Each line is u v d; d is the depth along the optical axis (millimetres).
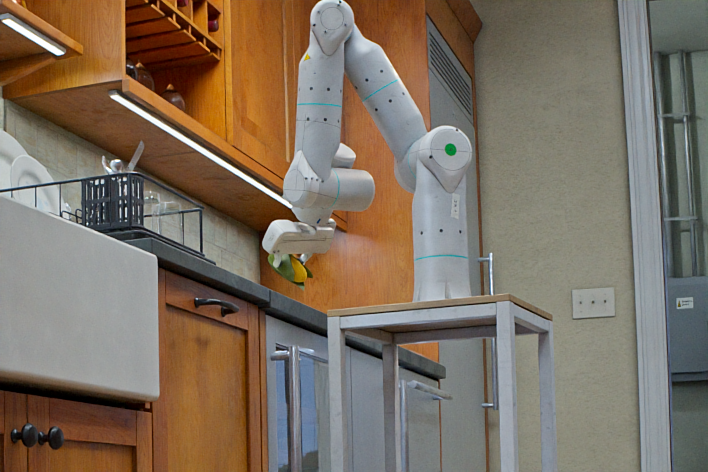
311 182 2954
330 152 2967
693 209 7019
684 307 6963
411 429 3861
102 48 2868
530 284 4933
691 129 7076
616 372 4800
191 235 3930
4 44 2757
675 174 7109
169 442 2295
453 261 2912
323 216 3165
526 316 2825
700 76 7059
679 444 7076
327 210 3158
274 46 3731
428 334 3140
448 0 4601
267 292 2682
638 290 4745
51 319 1836
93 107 3046
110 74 2858
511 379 2706
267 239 3193
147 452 2193
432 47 4353
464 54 4850
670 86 7124
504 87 4984
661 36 6843
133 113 3100
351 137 4349
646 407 4731
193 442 2392
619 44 4812
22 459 1820
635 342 4775
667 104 7130
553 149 4907
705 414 7025
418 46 4264
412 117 2983
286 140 3817
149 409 2220
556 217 4898
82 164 3298
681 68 7045
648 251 4746
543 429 2994
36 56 2822
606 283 4821
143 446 2179
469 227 4780
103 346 1980
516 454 2713
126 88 2841
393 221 4287
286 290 4428
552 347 3004
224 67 3414
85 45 2885
